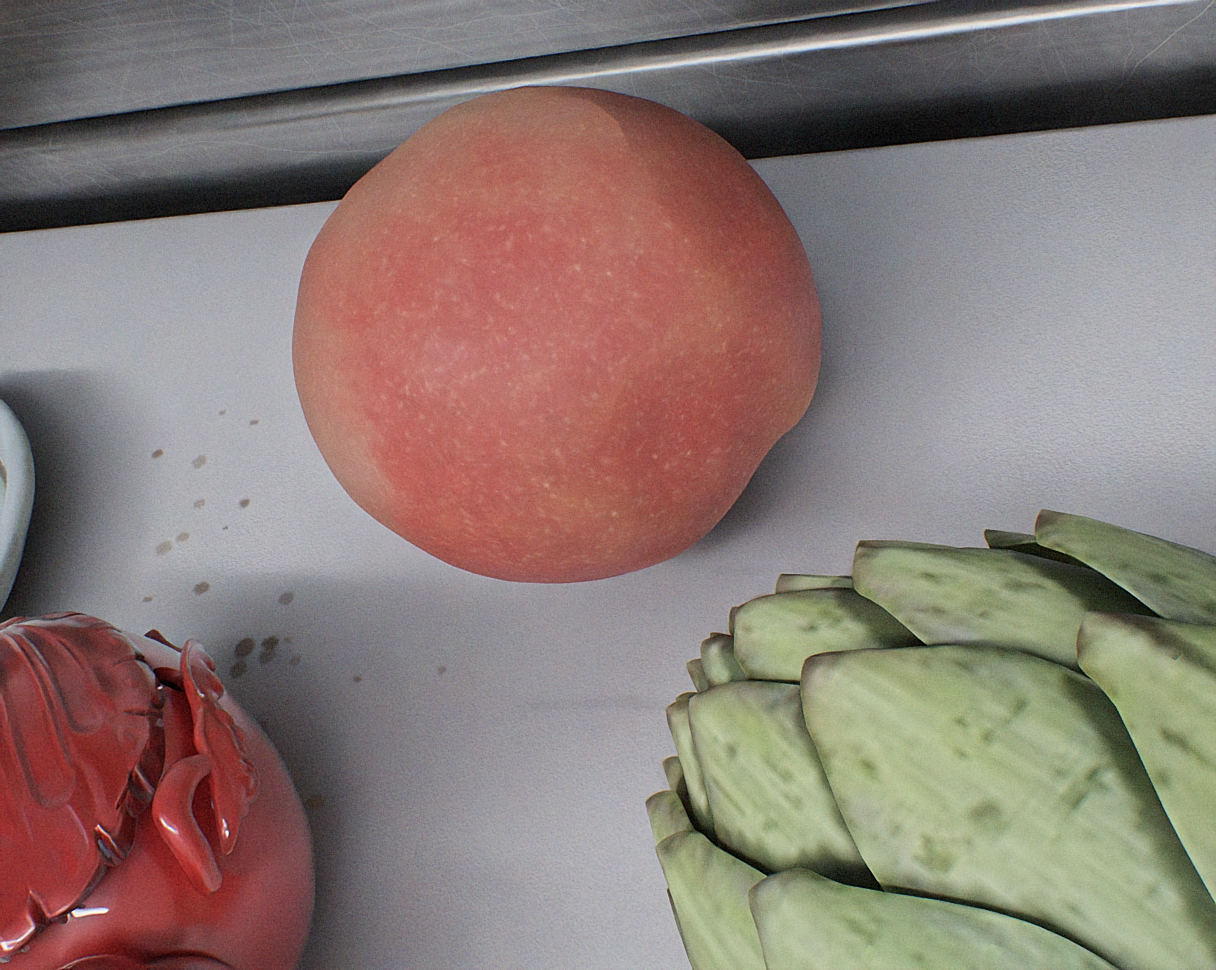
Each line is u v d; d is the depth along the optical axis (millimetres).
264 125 465
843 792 214
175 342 465
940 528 339
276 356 445
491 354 310
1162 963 195
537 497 315
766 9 390
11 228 536
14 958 305
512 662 366
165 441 447
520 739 355
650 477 318
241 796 312
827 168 399
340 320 325
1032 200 370
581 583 369
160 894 306
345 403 325
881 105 397
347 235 330
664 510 322
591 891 331
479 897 340
